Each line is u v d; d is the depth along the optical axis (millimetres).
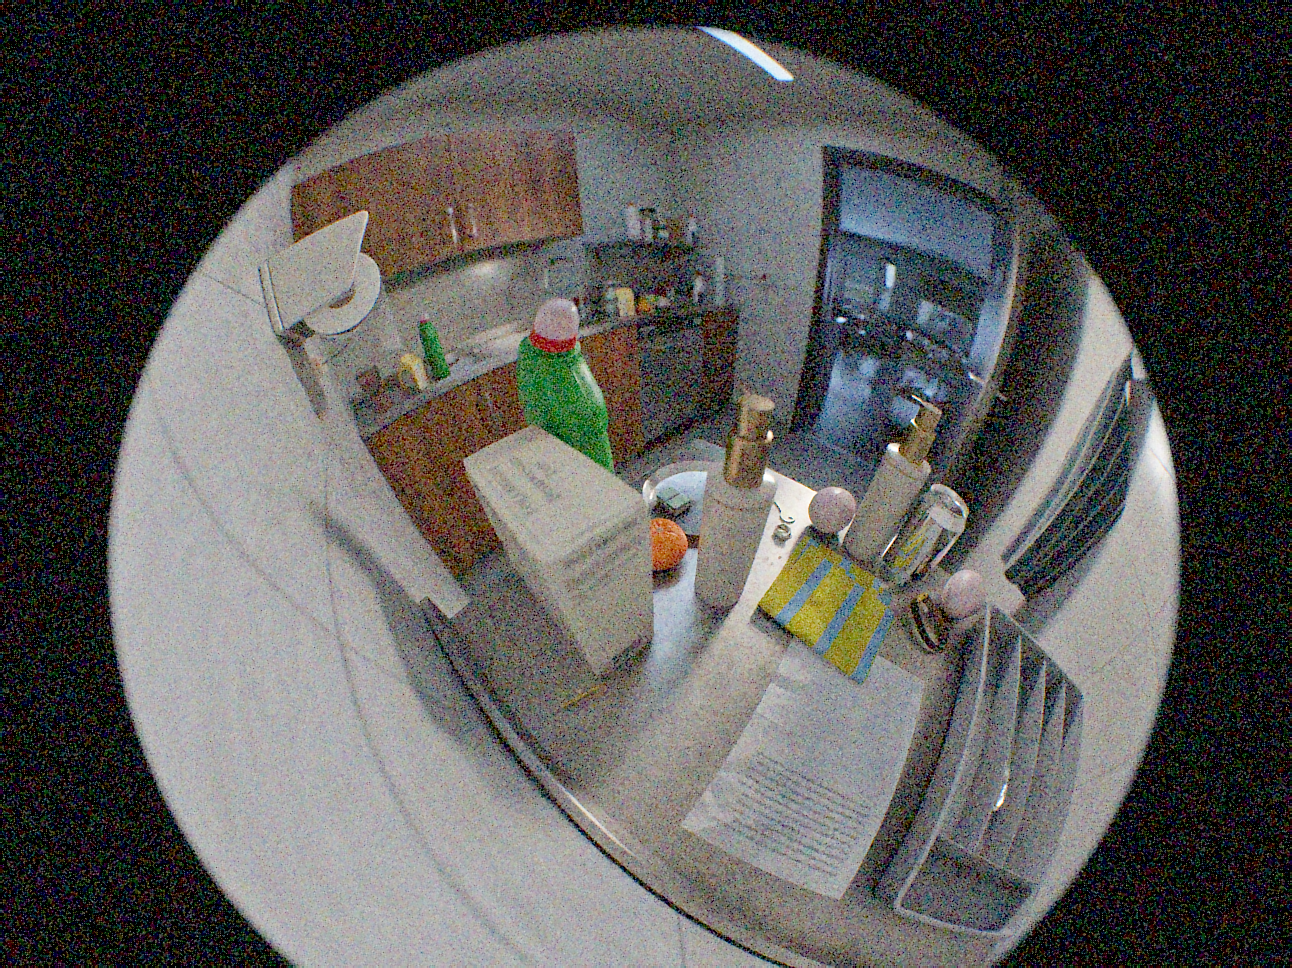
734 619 318
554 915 64
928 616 294
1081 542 235
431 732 121
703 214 1362
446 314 1075
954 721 204
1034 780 115
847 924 112
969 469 1204
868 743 222
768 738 240
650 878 142
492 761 161
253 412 74
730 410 2455
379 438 796
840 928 111
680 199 1340
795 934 119
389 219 408
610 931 71
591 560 170
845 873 149
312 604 87
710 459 497
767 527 397
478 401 1017
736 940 104
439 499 1105
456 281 994
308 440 175
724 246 1489
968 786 159
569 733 254
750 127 602
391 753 78
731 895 156
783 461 1963
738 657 292
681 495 413
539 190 678
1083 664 158
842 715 243
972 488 1090
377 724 83
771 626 310
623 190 1130
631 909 101
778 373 1961
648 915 103
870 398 2831
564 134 480
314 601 90
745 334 1916
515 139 407
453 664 263
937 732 210
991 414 980
